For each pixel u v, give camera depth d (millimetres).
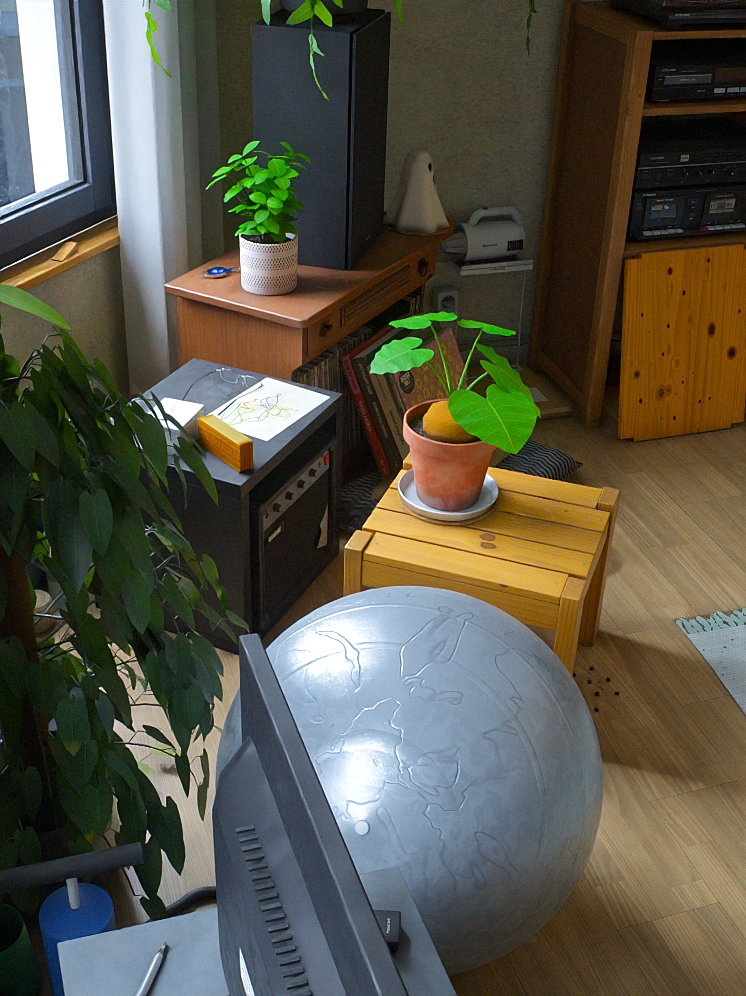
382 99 2961
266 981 997
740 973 1987
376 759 1653
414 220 3171
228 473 2444
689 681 2605
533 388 3694
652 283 3321
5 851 1712
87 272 2975
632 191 3279
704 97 3158
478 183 3522
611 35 3114
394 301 3147
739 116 3565
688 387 3466
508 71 3378
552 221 3576
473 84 3366
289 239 2828
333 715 1693
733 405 3534
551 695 1772
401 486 2507
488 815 1653
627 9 3231
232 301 2779
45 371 1637
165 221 2965
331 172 2838
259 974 1028
